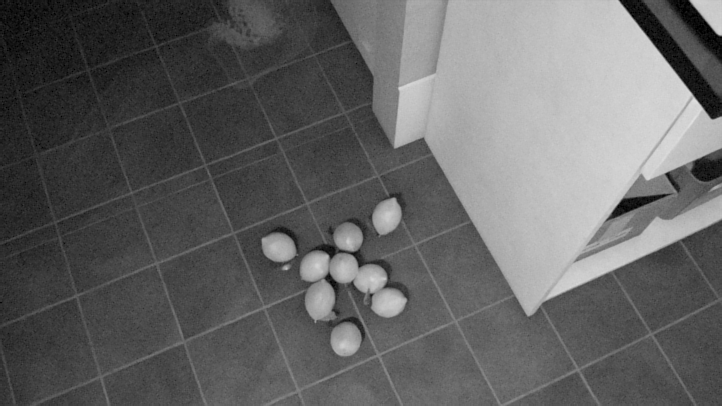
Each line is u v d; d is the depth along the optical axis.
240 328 1.577
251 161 1.762
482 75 1.317
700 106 0.802
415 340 1.559
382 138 1.784
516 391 1.508
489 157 1.434
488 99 1.332
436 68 1.521
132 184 1.739
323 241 1.665
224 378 1.530
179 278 1.631
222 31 1.939
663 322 1.567
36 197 1.728
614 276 1.617
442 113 1.590
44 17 1.972
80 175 1.752
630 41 0.874
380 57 1.586
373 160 1.757
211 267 1.641
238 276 1.630
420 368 1.532
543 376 1.521
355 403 1.503
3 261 1.657
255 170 1.751
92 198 1.724
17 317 1.597
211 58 1.901
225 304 1.602
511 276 1.576
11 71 1.895
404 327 1.572
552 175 1.207
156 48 1.919
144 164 1.763
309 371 1.533
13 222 1.700
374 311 1.557
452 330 1.567
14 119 1.827
